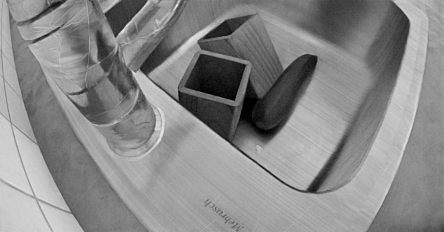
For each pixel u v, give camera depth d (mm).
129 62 156
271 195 175
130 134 179
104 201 182
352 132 355
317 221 159
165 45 484
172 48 501
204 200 177
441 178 153
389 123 194
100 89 134
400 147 177
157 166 195
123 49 152
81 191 187
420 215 141
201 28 534
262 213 168
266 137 399
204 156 197
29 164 160
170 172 192
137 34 154
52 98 251
